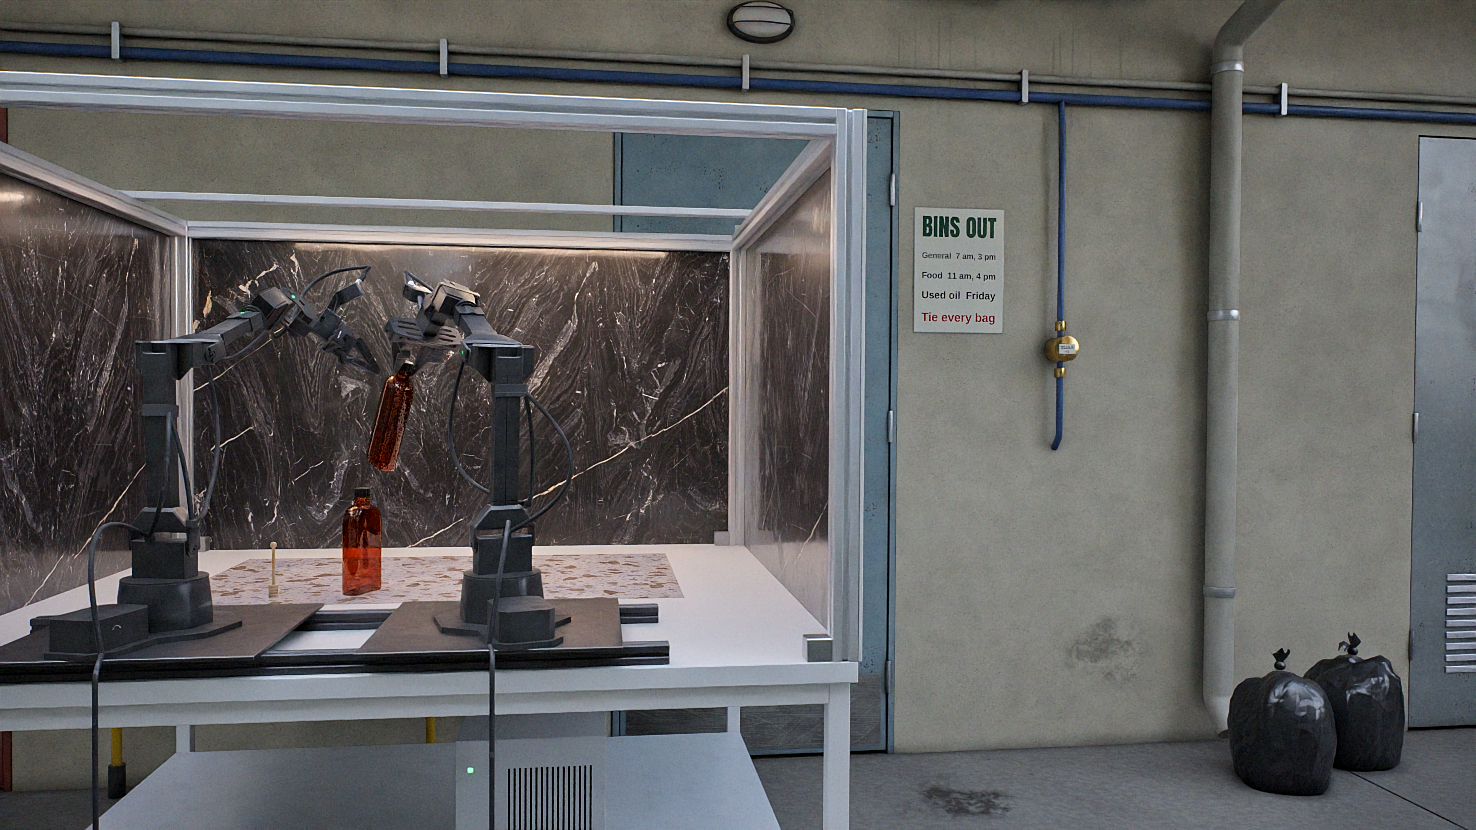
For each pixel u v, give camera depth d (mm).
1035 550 3400
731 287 2819
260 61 3008
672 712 3245
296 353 2710
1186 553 3474
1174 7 3430
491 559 1664
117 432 2342
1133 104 3386
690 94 3214
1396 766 3257
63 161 2969
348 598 2059
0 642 1683
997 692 3392
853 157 1578
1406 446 3580
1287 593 3529
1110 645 3443
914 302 3323
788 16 3195
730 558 2607
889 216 3312
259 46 3036
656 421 2838
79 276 2168
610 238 2781
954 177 3337
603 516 2824
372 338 2734
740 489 2832
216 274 2680
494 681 1448
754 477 2656
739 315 2832
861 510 1590
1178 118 3440
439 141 3112
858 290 1583
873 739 3337
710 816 2266
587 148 3173
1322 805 2940
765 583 2260
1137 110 3419
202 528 2688
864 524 3320
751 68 3239
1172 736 3480
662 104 1538
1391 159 3551
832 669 1589
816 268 1910
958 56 3331
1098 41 3396
